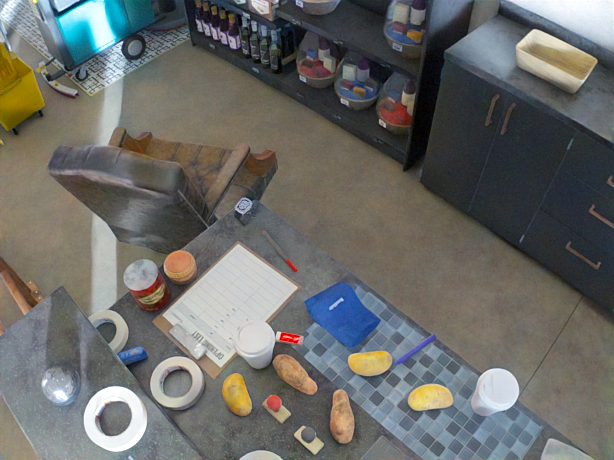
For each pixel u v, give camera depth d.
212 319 1.177
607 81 1.738
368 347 1.129
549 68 1.658
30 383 0.909
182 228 1.571
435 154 2.265
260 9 2.666
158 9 3.562
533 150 1.826
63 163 1.356
